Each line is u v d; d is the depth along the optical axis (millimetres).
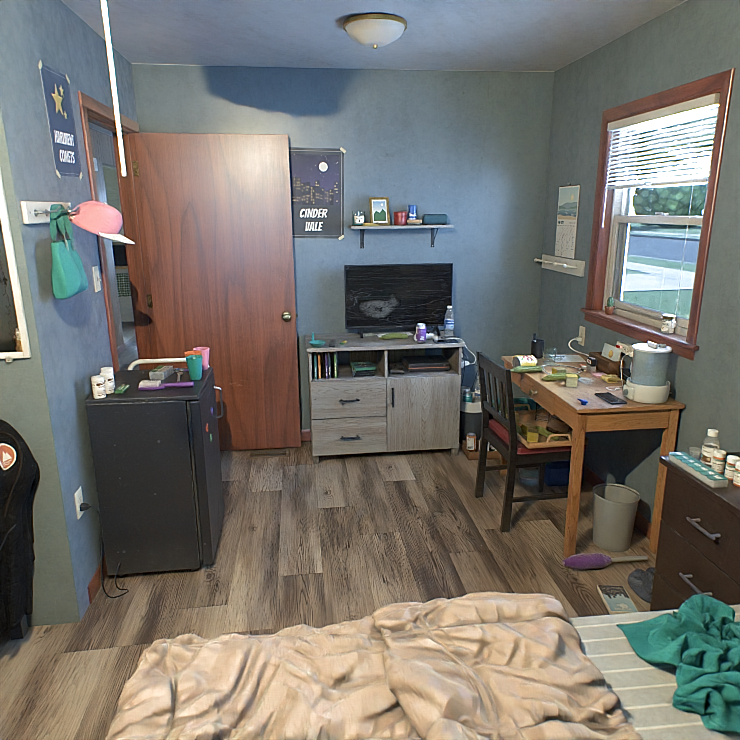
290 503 3409
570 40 3191
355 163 3896
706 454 2067
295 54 3407
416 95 3837
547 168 4053
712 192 2472
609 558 2768
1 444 2097
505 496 3044
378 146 3887
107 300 2908
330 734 1186
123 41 3144
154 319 3853
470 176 4005
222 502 3139
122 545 2680
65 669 2207
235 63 3609
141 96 3653
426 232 4063
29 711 2029
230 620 2449
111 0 2537
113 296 6905
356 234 4010
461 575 2730
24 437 2240
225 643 1430
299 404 4261
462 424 4190
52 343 2278
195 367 2753
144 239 3765
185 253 3774
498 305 4253
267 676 1335
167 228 3724
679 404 2694
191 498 2663
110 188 10423
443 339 3876
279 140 3674
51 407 2247
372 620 1519
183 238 3750
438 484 3626
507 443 3109
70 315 2468
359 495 3495
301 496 3490
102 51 3062
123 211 3715
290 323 3964
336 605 2532
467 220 4076
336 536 3061
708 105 2481
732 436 2427
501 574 2736
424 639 1398
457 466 3876
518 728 1173
